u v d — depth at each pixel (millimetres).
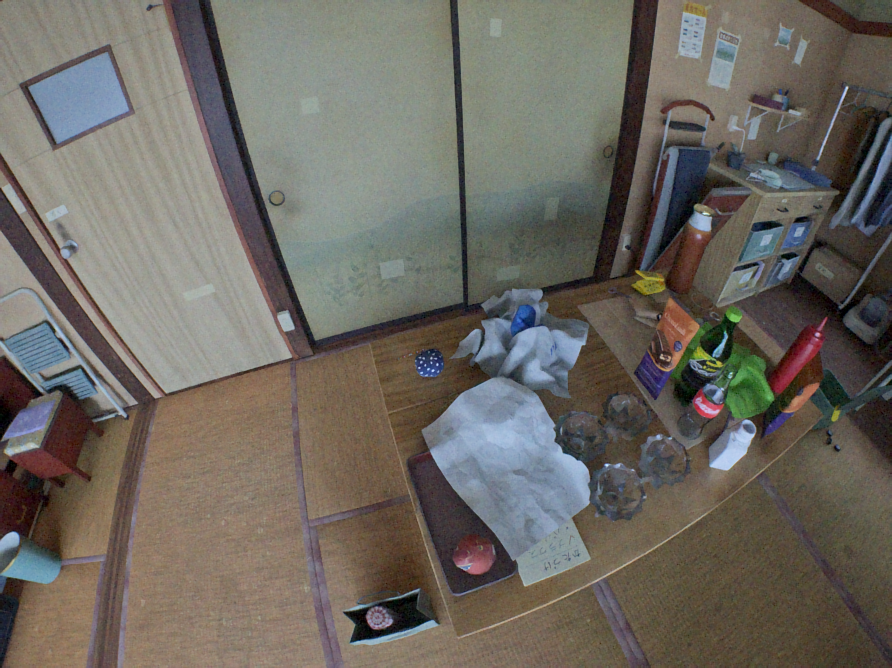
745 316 1794
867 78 1216
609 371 696
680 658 737
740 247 1495
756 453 522
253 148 1090
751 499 1058
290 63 935
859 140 1421
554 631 871
